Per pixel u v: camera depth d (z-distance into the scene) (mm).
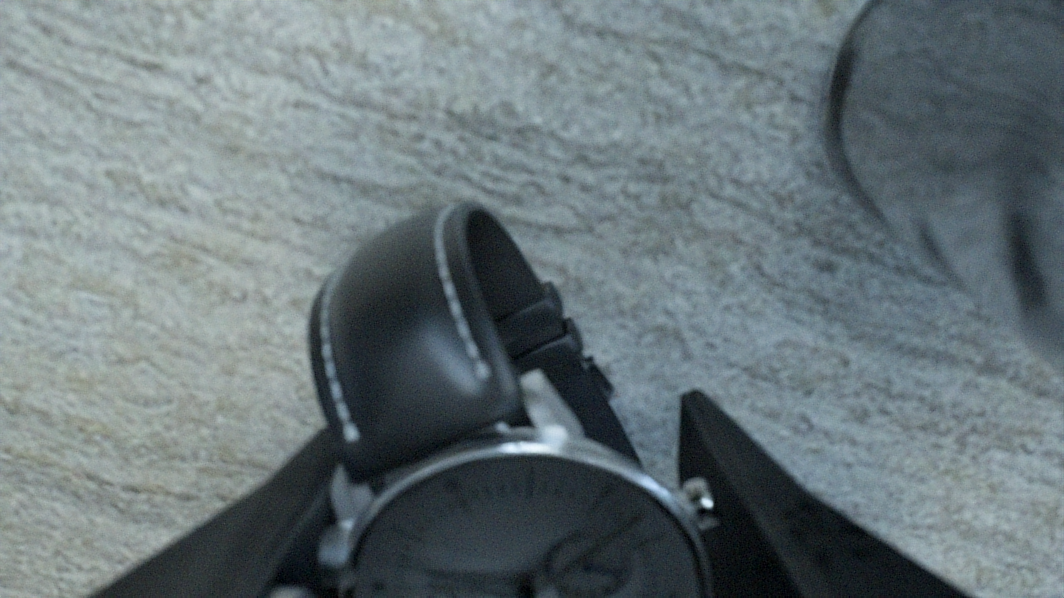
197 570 66
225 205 119
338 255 122
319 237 121
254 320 127
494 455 75
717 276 123
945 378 130
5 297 126
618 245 121
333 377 82
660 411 133
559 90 112
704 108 113
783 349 128
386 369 79
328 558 78
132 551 147
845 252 122
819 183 117
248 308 126
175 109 114
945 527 143
